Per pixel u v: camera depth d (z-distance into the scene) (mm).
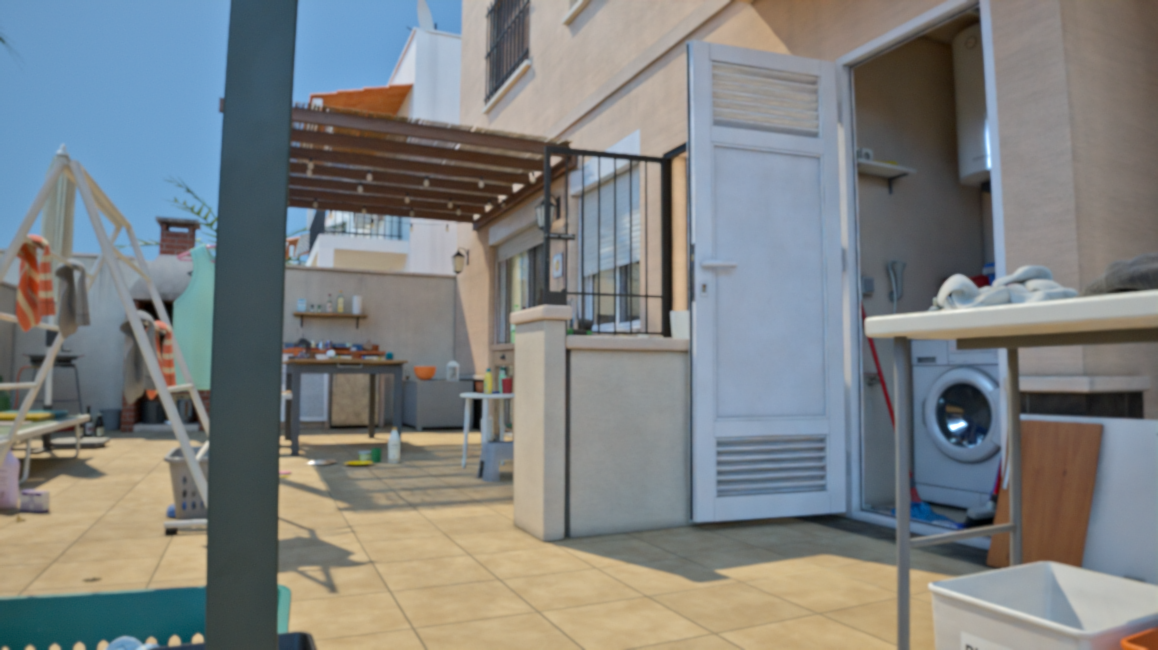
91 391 7634
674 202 4716
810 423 3048
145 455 5258
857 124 3499
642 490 2884
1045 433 2254
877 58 3592
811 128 3187
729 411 2960
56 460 4836
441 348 9310
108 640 1118
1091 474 2082
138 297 7347
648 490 2895
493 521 3050
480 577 2195
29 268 1309
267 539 521
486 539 2711
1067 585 1380
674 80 4581
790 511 2995
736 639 1672
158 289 7478
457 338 9286
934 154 3725
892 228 3555
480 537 2744
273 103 541
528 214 6991
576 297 6030
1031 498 2223
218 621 504
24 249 1318
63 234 5535
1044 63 2359
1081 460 2122
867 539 2697
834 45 3283
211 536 506
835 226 3147
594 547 2594
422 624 1767
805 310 3093
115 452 5412
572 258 6036
